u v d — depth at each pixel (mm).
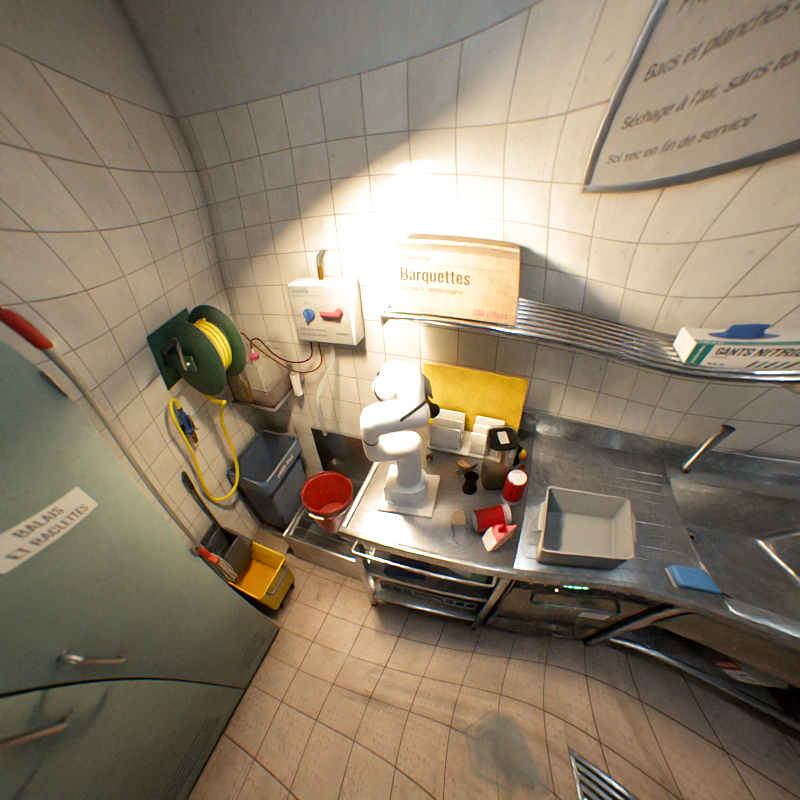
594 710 1228
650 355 828
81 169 852
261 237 1296
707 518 1215
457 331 1311
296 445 1955
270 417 2099
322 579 1943
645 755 1158
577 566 971
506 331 929
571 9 639
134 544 762
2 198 755
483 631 1602
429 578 1390
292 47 812
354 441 1933
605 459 1301
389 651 1571
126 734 833
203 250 1327
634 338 892
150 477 1311
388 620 1723
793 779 1168
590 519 1095
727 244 760
